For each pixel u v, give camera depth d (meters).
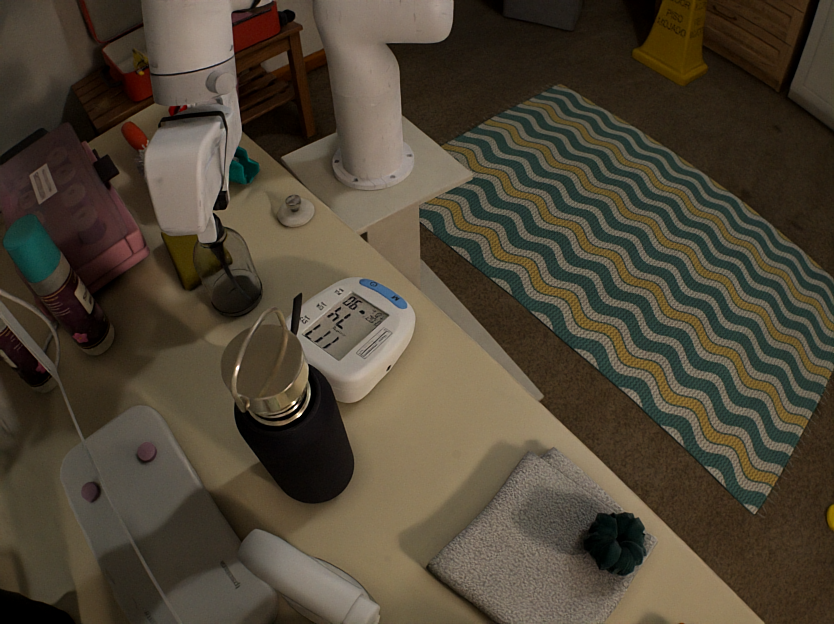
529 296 1.518
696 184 1.764
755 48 2.130
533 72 2.170
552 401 1.345
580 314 1.478
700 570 0.422
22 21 1.258
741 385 1.325
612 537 0.412
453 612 0.424
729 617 0.391
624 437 1.278
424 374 0.553
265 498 0.488
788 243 1.605
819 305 1.455
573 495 0.463
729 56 2.323
